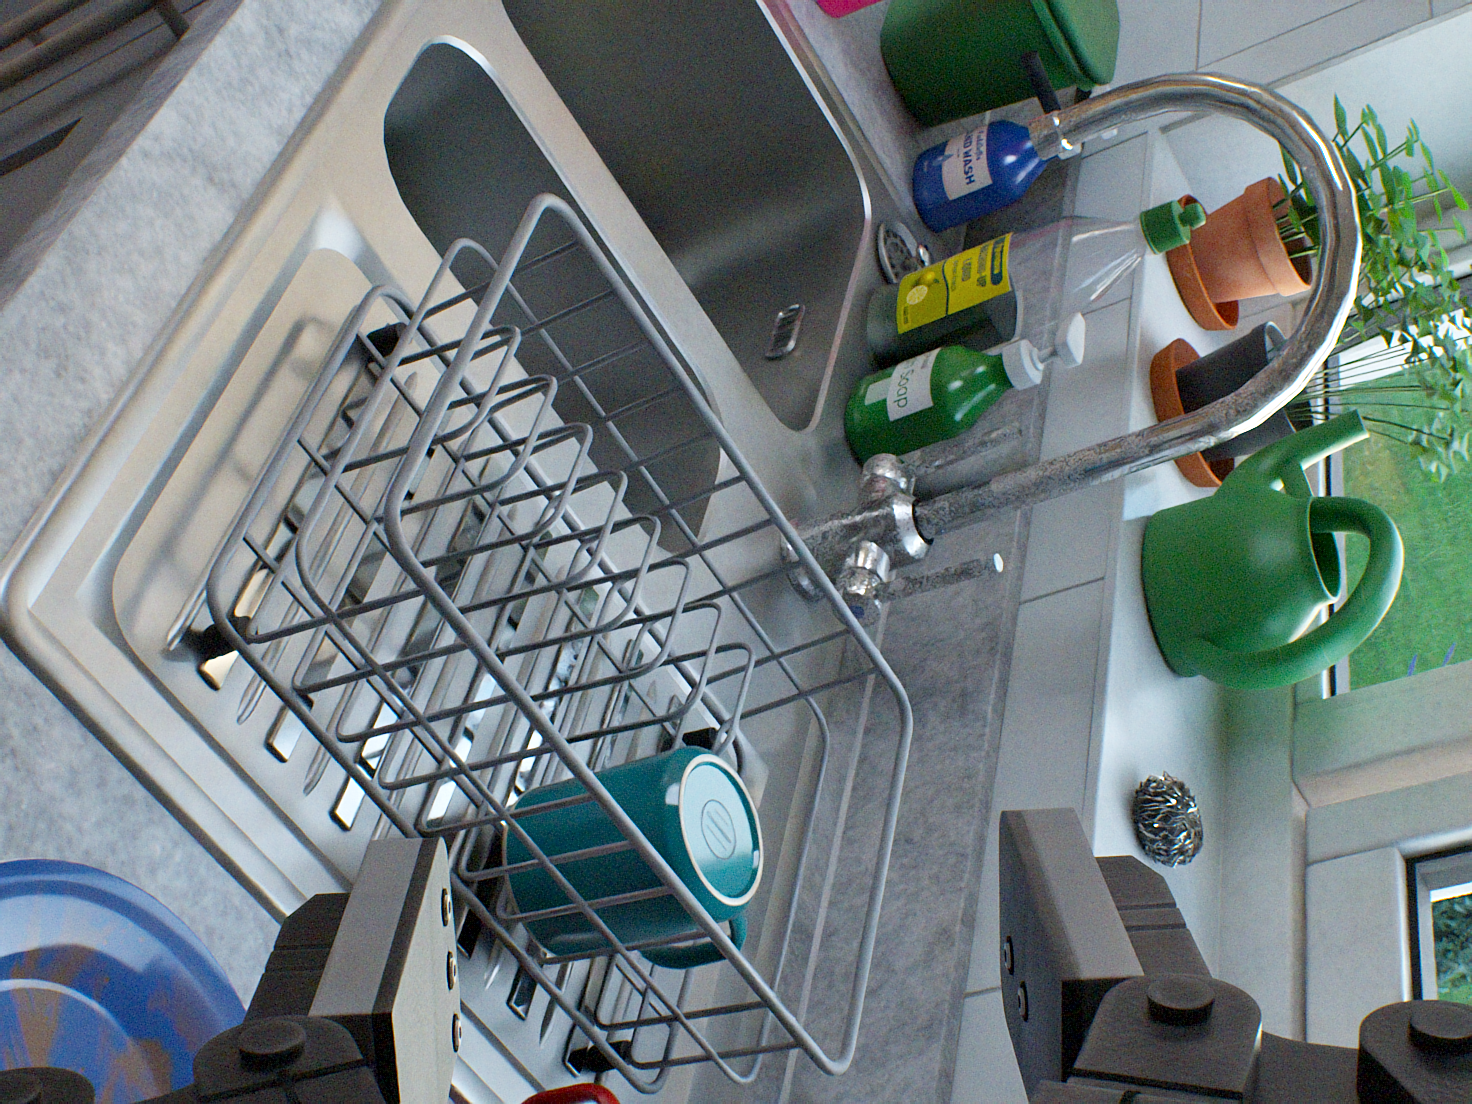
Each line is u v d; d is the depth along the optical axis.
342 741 0.893
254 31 1.029
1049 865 0.191
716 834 0.961
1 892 0.725
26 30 1.266
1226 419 1.223
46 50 1.151
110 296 0.889
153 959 0.778
